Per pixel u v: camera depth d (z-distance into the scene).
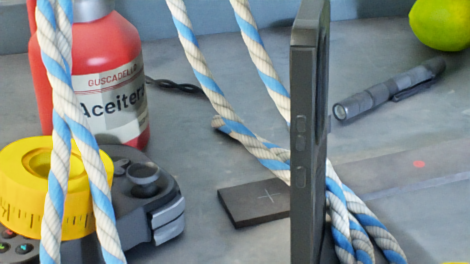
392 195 0.528
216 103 0.541
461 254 0.471
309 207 0.396
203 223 0.509
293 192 0.393
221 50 0.749
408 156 0.558
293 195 0.394
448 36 0.693
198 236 0.498
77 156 0.465
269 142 0.576
